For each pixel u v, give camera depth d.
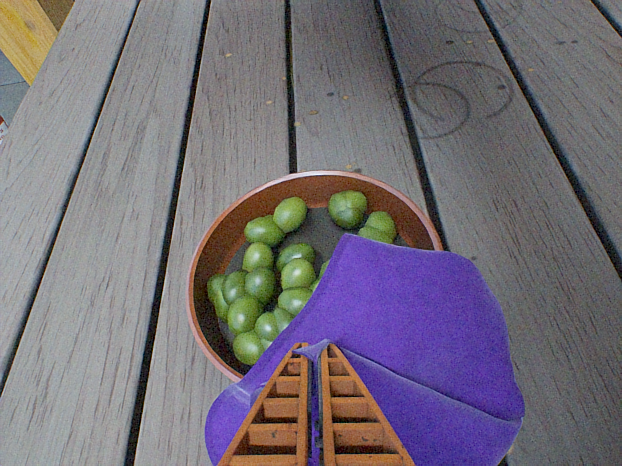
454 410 0.155
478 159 0.267
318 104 0.320
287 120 0.317
